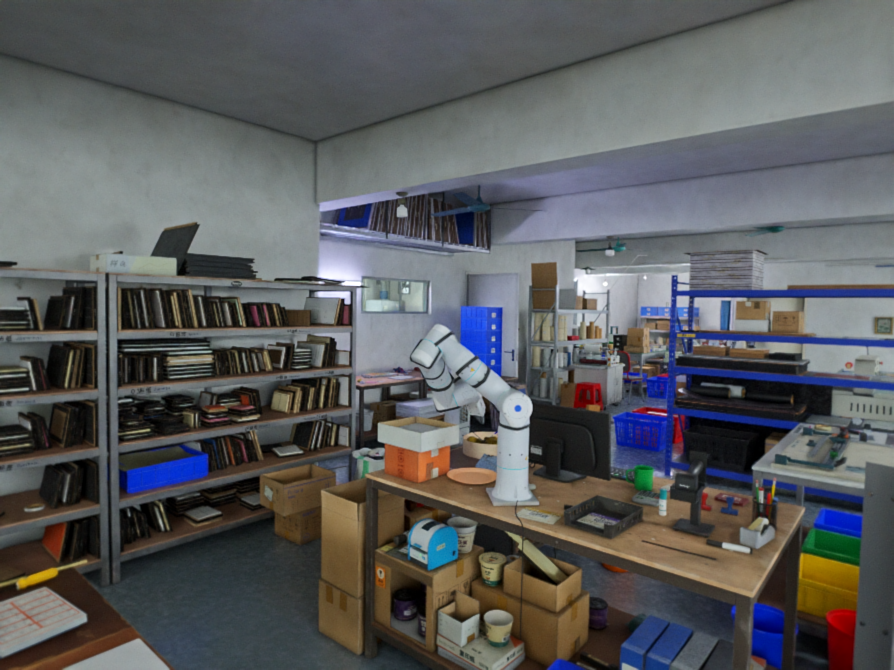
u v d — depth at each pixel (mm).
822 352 9637
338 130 4778
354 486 2921
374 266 7356
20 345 3477
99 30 3047
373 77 3658
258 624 2834
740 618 1536
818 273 9652
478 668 2183
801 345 9926
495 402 2290
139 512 3448
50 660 1350
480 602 2472
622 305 16722
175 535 3504
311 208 5104
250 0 2739
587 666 2218
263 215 4738
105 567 3169
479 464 2648
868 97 2459
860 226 9004
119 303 3189
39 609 1503
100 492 3138
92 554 3206
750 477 5048
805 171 5515
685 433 5504
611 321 16173
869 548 1837
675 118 3016
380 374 7108
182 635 2721
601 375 9169
